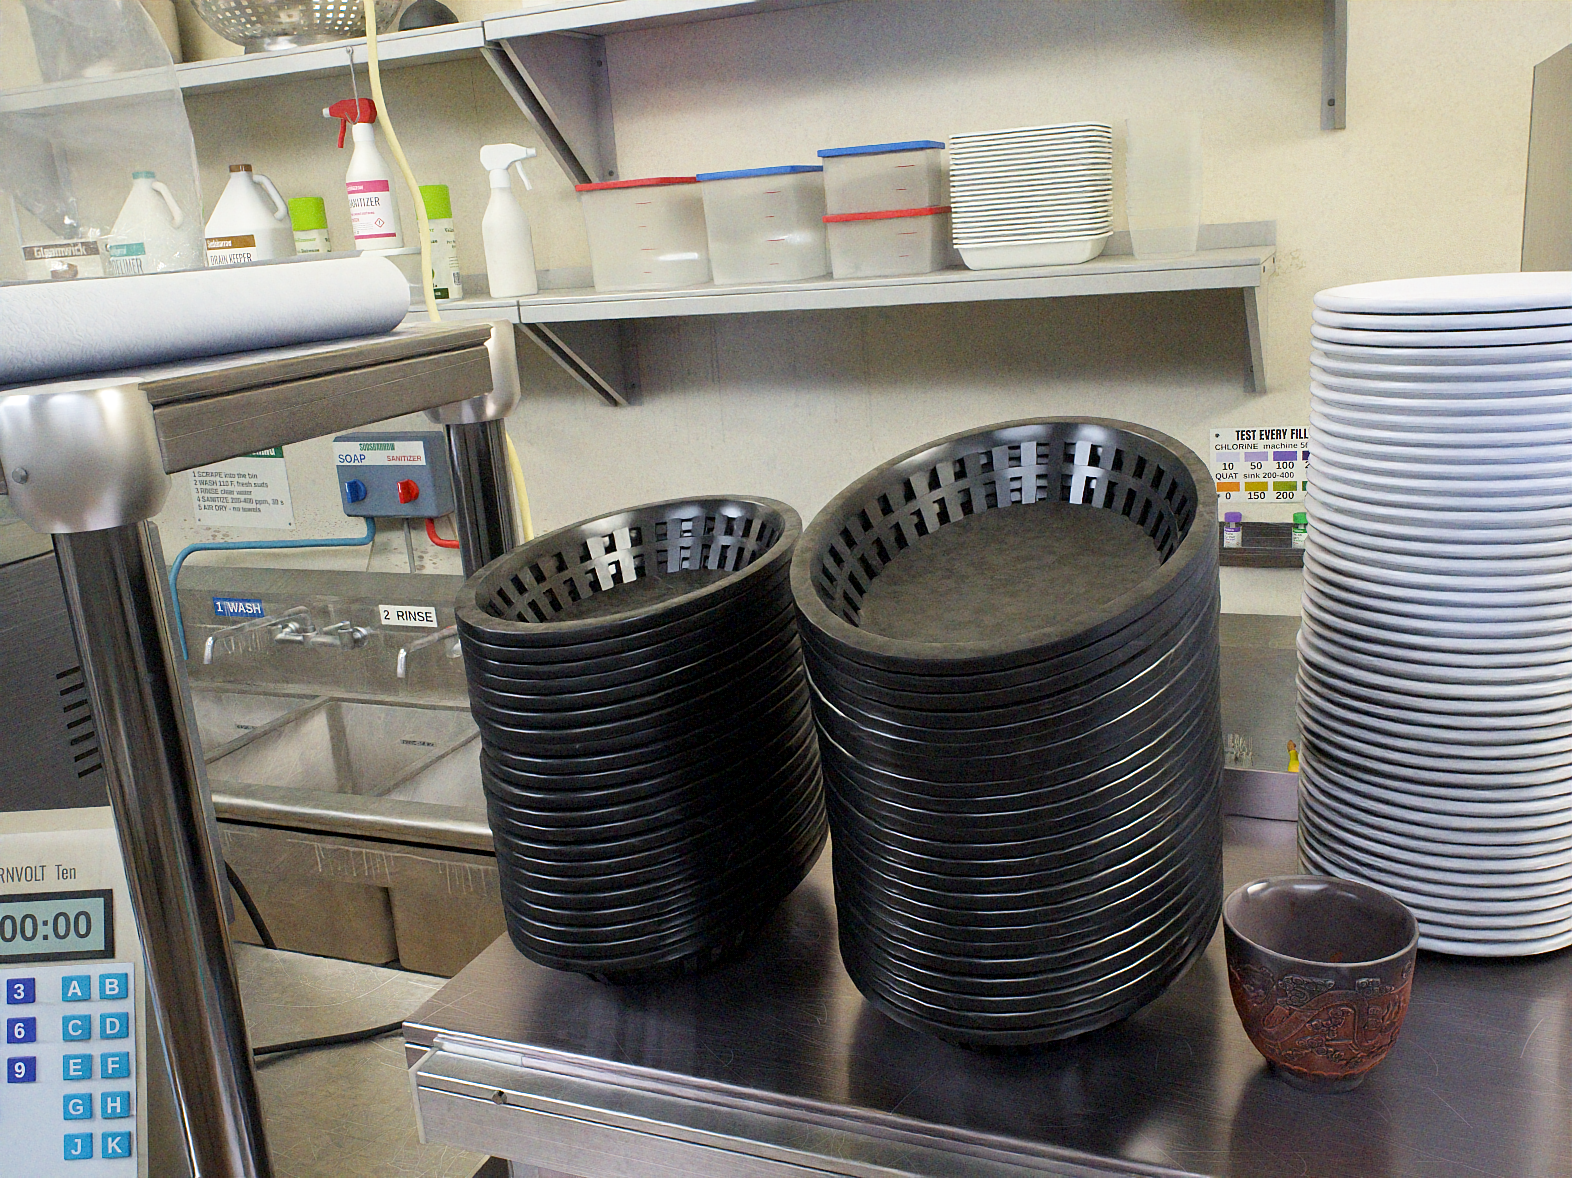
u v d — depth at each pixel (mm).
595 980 675
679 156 2589
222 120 2967
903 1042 615
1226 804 809
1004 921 534
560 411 2838
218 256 2789
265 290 768
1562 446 570
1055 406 2443
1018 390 2461
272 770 2997
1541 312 558
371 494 2977
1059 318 2400
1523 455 571
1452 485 583
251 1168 720
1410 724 619
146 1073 802
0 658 965
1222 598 2421
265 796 2475
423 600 3020
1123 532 655
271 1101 952
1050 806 520
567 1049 630
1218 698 606
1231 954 560
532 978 692
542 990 681
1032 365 2439
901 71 2390
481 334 862
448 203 2524
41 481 604
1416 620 607
